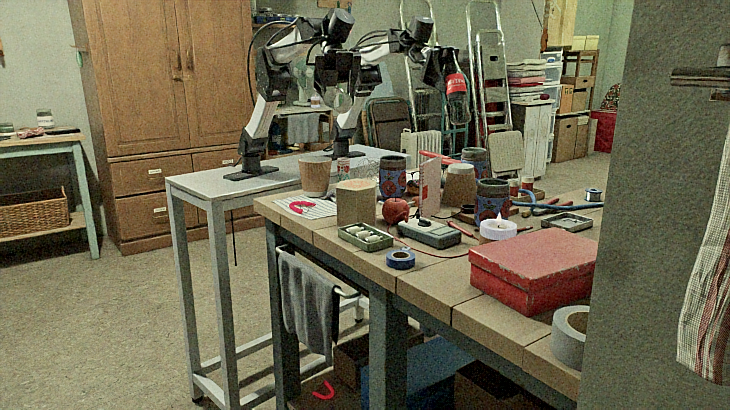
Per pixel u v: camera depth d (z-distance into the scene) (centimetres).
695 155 43.9
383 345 114.3
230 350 168.4
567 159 606.0
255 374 215.7
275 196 157.0
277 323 162.0
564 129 587.8
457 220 135.2
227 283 162.1
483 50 469.0
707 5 41.4
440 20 513.2
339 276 138.2
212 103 346.4
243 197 159.5
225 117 353.9
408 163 209.5
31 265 324.1
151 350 233.4
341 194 128.1
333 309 130.3
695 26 42.3
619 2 673.8
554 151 592.1
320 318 131.4
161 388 207.8
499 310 89.5
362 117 460.4
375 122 462.0
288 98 434.7
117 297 282.3
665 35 44.1
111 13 300.2
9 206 303.9
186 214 353.4
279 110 394.2
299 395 172.4
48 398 203.3
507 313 88.5
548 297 88.1
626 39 674.3
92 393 205.6
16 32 318.2
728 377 37.4
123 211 329.2
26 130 303.8
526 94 491.5
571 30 546.8
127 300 278.9
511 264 89.9
